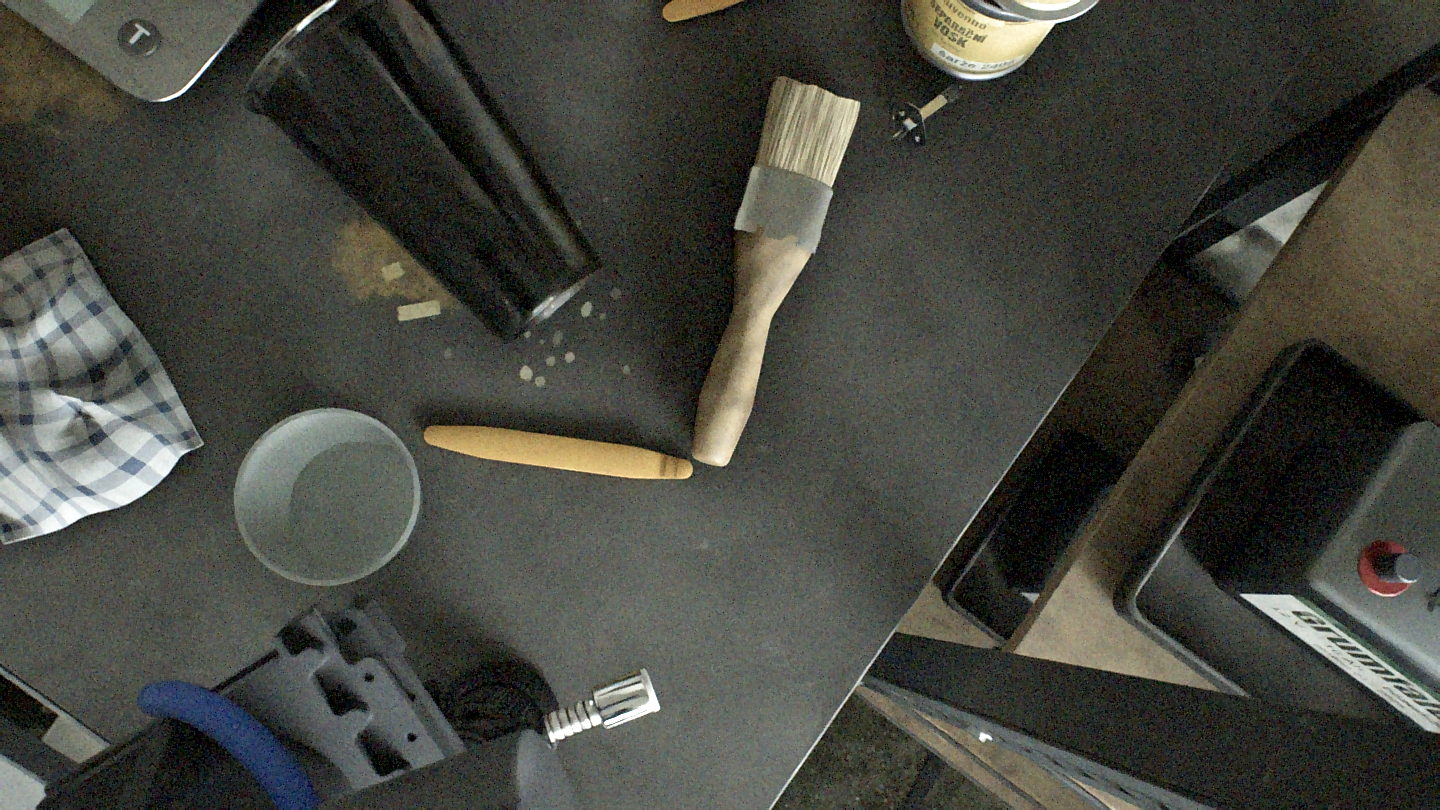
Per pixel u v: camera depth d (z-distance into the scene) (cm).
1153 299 107.3
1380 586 57.0
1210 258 105.1
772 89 65.2
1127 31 69.0
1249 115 69.0
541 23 66.3
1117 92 68.5
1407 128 71.8
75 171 63.5
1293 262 70.4
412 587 62.5
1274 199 91.0
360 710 35.2
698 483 64.2
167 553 61.7
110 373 61.0
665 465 64.0
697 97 66.6
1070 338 66.7
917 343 66.0
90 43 62.5
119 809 31.7
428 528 62.8
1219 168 68.5
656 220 65.6
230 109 64.5
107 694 60.8
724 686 63.1
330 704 35.4
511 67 65.9
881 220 66.6
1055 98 68.2
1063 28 68.7
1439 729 64.3
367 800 27.0
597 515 63.6
